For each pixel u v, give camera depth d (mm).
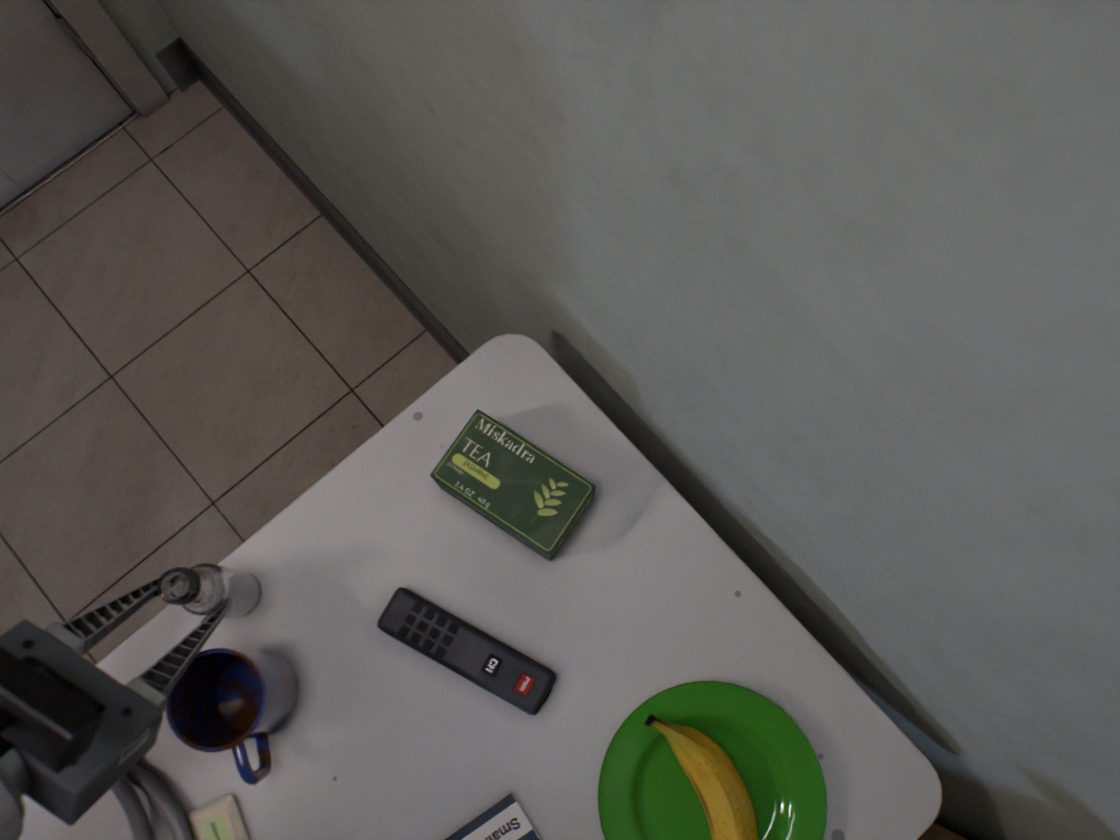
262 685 688
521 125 575
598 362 845
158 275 1671
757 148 375
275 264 1674
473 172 737
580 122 499
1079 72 230
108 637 1517
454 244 996
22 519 1566
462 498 763
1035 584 448
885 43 277
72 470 1586
